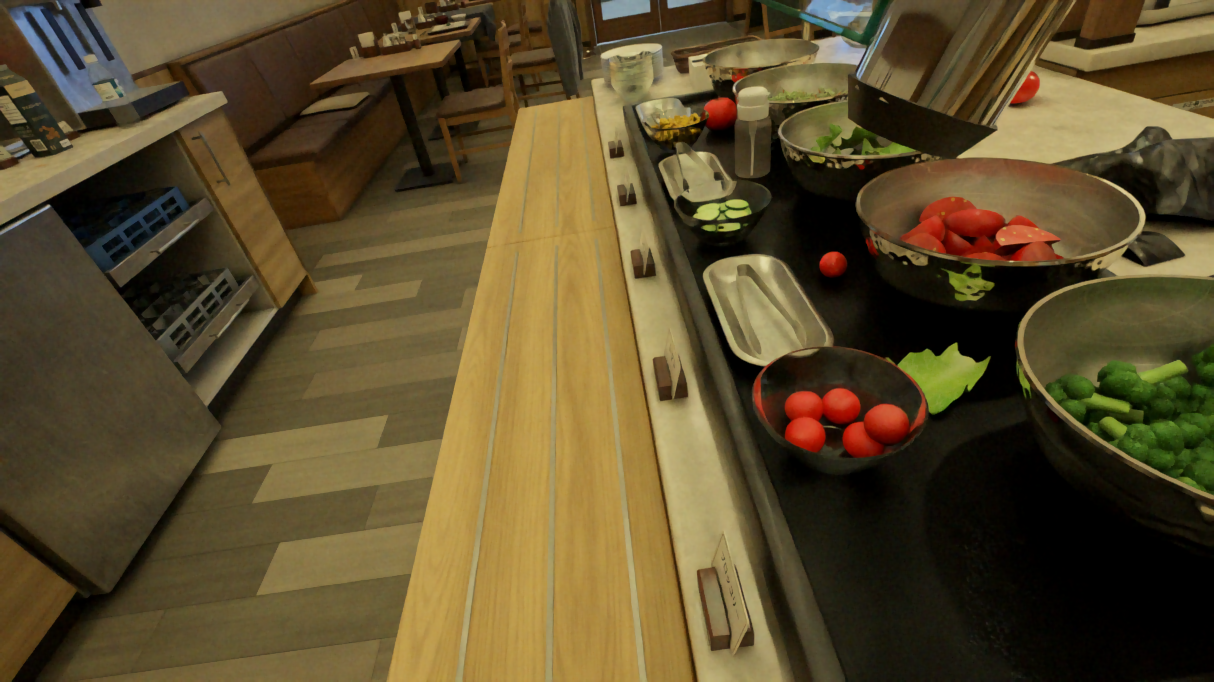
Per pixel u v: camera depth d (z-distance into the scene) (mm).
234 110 3116
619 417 667
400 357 2163
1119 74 1219
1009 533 388
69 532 1362
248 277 2251
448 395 1939
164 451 1668
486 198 3342
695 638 409
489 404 720
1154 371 393
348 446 1809
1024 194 608
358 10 5192
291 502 1654
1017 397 480
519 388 736
